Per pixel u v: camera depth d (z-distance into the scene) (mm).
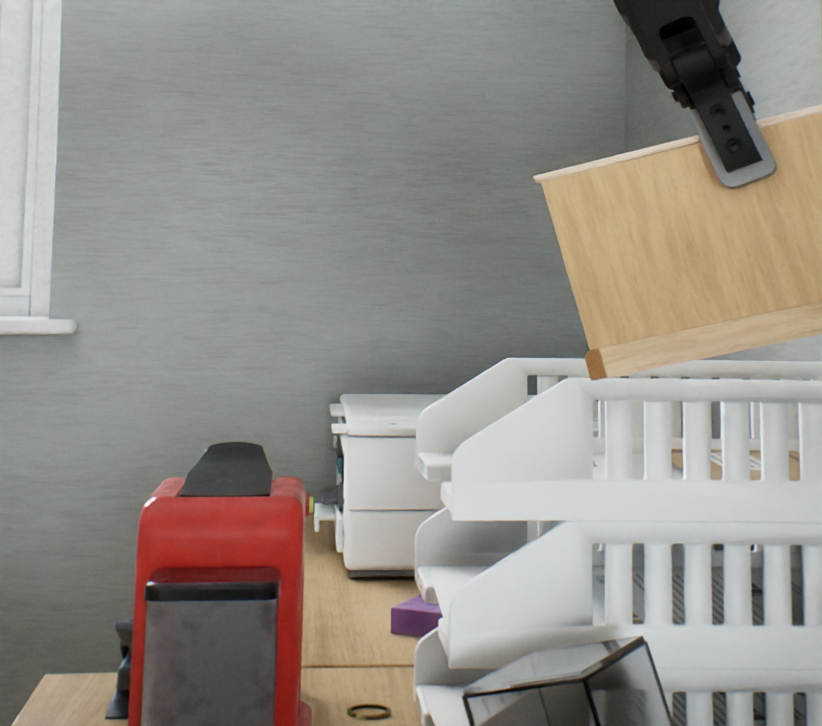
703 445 916
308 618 1405
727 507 913
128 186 2085
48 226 2239
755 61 1536
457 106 2134
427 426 1148
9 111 2268
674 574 1114
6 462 2037
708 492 913
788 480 918
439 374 2094
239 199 2096
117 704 1105
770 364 1177
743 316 586
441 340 2099
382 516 1586
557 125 2142
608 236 601
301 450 2069
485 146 2131
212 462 1000
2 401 2044
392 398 1942
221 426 2064
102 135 2089
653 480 911
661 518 909
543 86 2146
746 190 587
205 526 898
